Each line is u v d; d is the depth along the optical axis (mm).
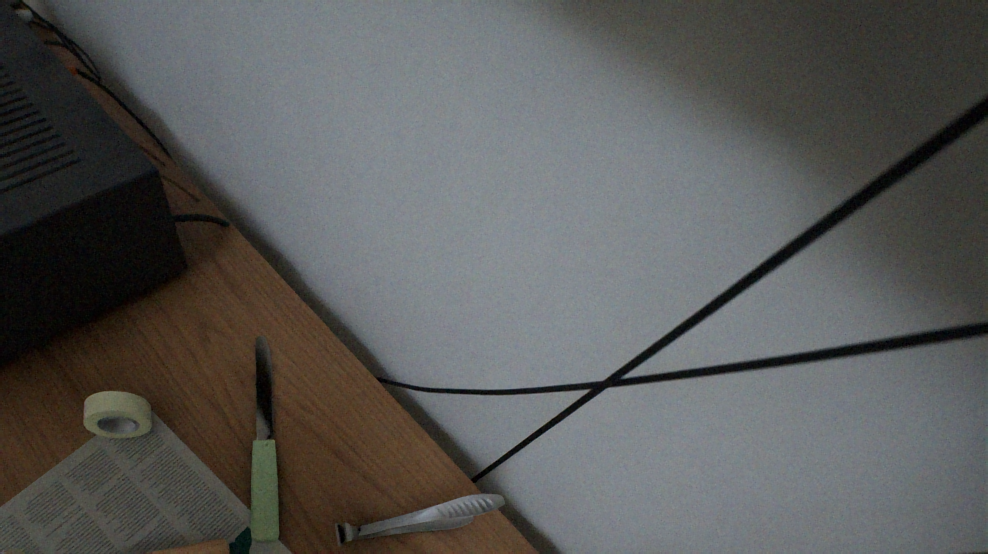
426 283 388
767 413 231
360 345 556
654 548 352
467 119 271
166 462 370
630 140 211
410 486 374
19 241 313
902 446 196
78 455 368
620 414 305
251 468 364
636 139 209
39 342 392
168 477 365
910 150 150
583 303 279
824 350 160
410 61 279
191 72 503
